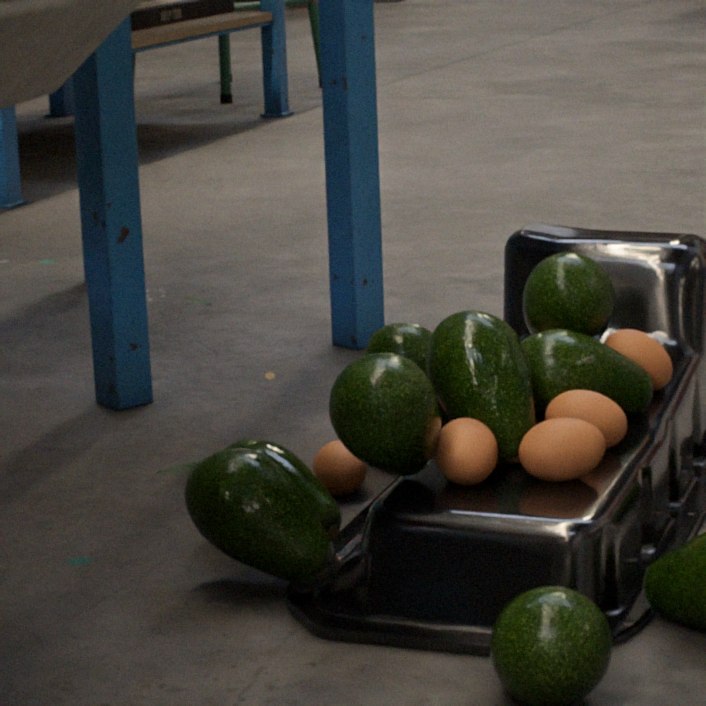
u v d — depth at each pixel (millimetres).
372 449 1146
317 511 1266
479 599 1135
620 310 1449
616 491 1175
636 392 1296
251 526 1185
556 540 1118
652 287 1441
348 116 1778
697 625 1109
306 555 1190
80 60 940
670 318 1434
